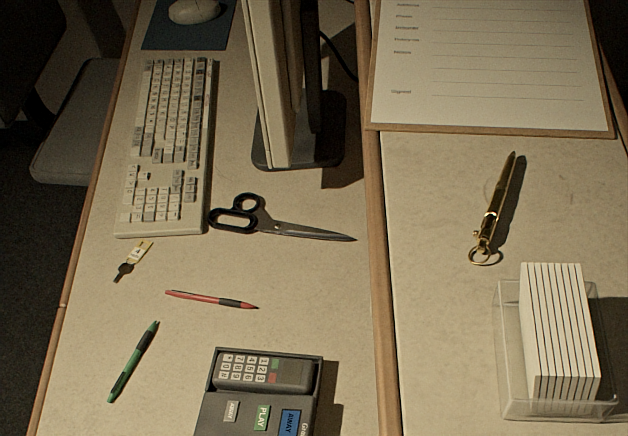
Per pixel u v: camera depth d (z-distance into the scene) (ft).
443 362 1.403
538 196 1.650
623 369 1.383
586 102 1.814
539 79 1.870
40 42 4.695
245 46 3.836
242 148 3.380
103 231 3.102
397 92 1.855
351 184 3.226
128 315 2.843
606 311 1.462
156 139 3.338
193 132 3.350
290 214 3.131
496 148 1.744
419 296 1.496
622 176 1.679
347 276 2.926
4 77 4.320
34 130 6.855
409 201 1.651
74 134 4.812
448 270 1.533
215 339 2.767
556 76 1.876
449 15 2.044
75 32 5.892
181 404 2.609
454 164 1.717
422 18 2.039
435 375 1.386
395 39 1.986
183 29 3.923
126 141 3.429
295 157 3.260
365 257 2.981
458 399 1.355
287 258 2.989
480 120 1.785
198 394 2.631
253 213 3.107
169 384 2.658
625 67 6.345
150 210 3.072
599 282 1.504
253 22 2.275
